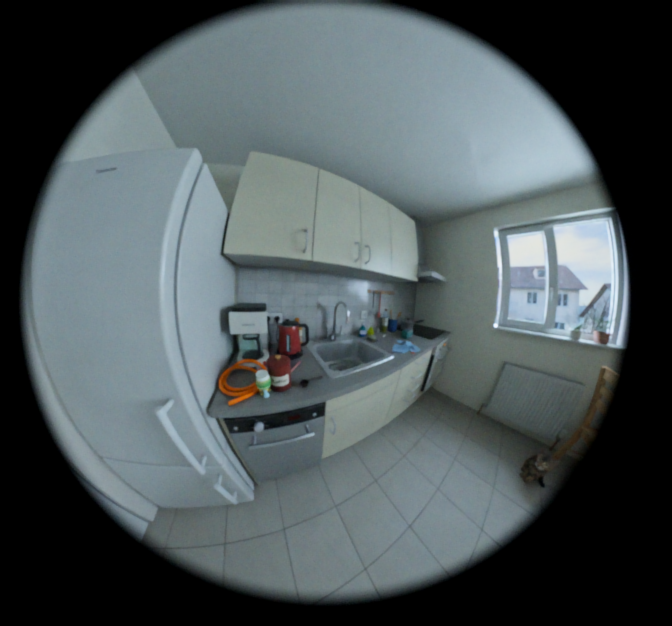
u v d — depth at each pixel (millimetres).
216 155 500
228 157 551
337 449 582
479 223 800
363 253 819
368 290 1267
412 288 1660
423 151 467
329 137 508
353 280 1187
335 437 554
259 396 390
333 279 1098
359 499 311
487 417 564
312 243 669
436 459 440
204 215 294
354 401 573
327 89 219
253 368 567
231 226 486
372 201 835
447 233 1184
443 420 763
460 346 1065
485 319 833
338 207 716
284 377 441
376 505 262
